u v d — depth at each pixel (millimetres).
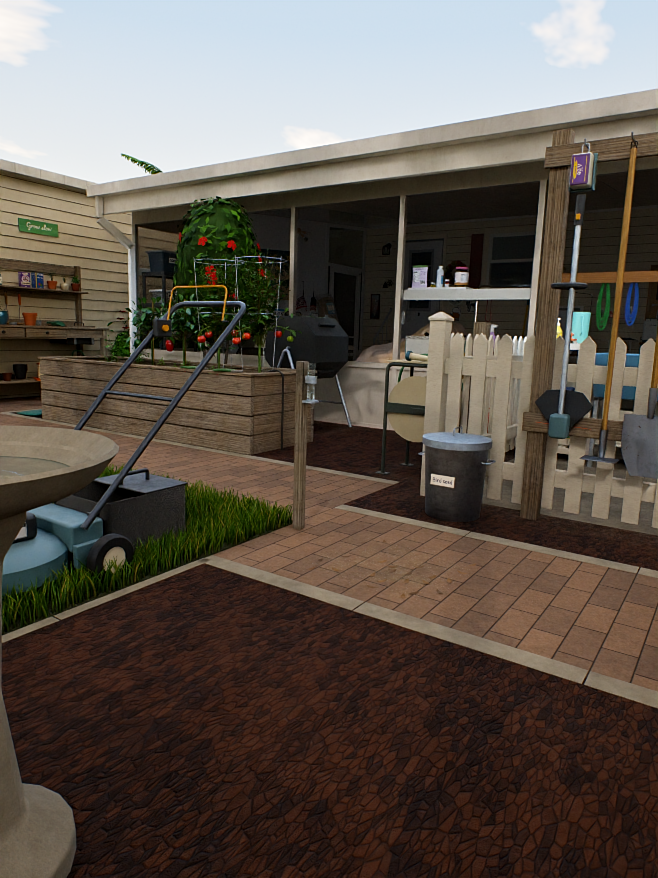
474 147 4628
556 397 2829
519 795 1194
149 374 4879
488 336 4154
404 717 1426
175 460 4142
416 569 2338
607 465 2877
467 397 3788
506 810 1154
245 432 4385
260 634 1796
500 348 3092
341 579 2219
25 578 1904
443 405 3335
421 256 11326
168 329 2739
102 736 1326
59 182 7372
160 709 1427
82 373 5363
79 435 1062
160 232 8909
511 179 4912
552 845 1078
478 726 1402
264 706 1451
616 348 2796
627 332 9560
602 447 2752
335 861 1031
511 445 4659
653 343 2711
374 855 1045
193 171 6081
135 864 1012
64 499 2314
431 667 1647
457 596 2105
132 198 6774
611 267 9571
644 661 1713
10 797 959
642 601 2113
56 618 1854
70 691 1486
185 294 5801
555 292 2838
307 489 3484
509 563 2432
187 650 1693
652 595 2166
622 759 1307
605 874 1022
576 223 2648
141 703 1447
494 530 2846
